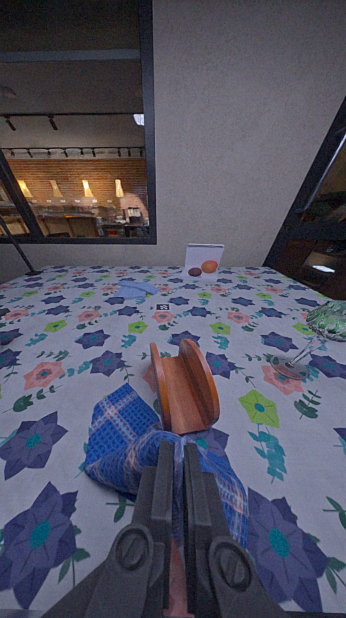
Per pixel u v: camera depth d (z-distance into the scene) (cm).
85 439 22.6
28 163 489.5
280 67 55.1
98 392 28.6
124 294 62.5
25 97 230.0
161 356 35.9
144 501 6.2
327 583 13.8
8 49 62.4
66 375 31.6
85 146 393.4
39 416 25.2
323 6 47.7
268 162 71.9
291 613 11.0
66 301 58.8
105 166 489.3
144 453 11.3
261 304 57.0
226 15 49.1
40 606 12.9
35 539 15.6
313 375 31.7
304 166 72.5
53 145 388.0
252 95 59.3
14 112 263.6
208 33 51.2
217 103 60.8
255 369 32.9
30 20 58.1
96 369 32.9
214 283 74.5
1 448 21.7
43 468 20.0
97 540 15.6
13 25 58.9
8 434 23.1
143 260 107.3
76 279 79.0
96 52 62.0
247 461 20.6
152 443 10.7
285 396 28.0
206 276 80.4
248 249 100.0
